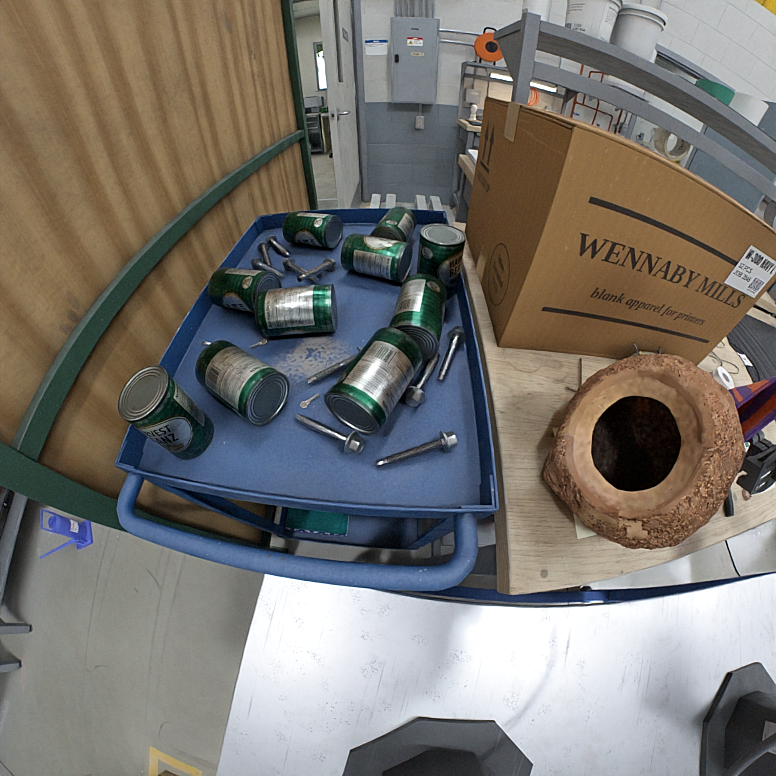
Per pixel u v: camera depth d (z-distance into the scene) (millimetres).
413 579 229
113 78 164
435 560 746
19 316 168
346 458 335
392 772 143
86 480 272
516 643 229
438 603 262
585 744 138
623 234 226
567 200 215
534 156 236
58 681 516
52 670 537
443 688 209
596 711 160
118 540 984
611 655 197
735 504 236
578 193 205
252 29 372
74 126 152
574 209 221
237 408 318
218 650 781
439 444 323
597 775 108
